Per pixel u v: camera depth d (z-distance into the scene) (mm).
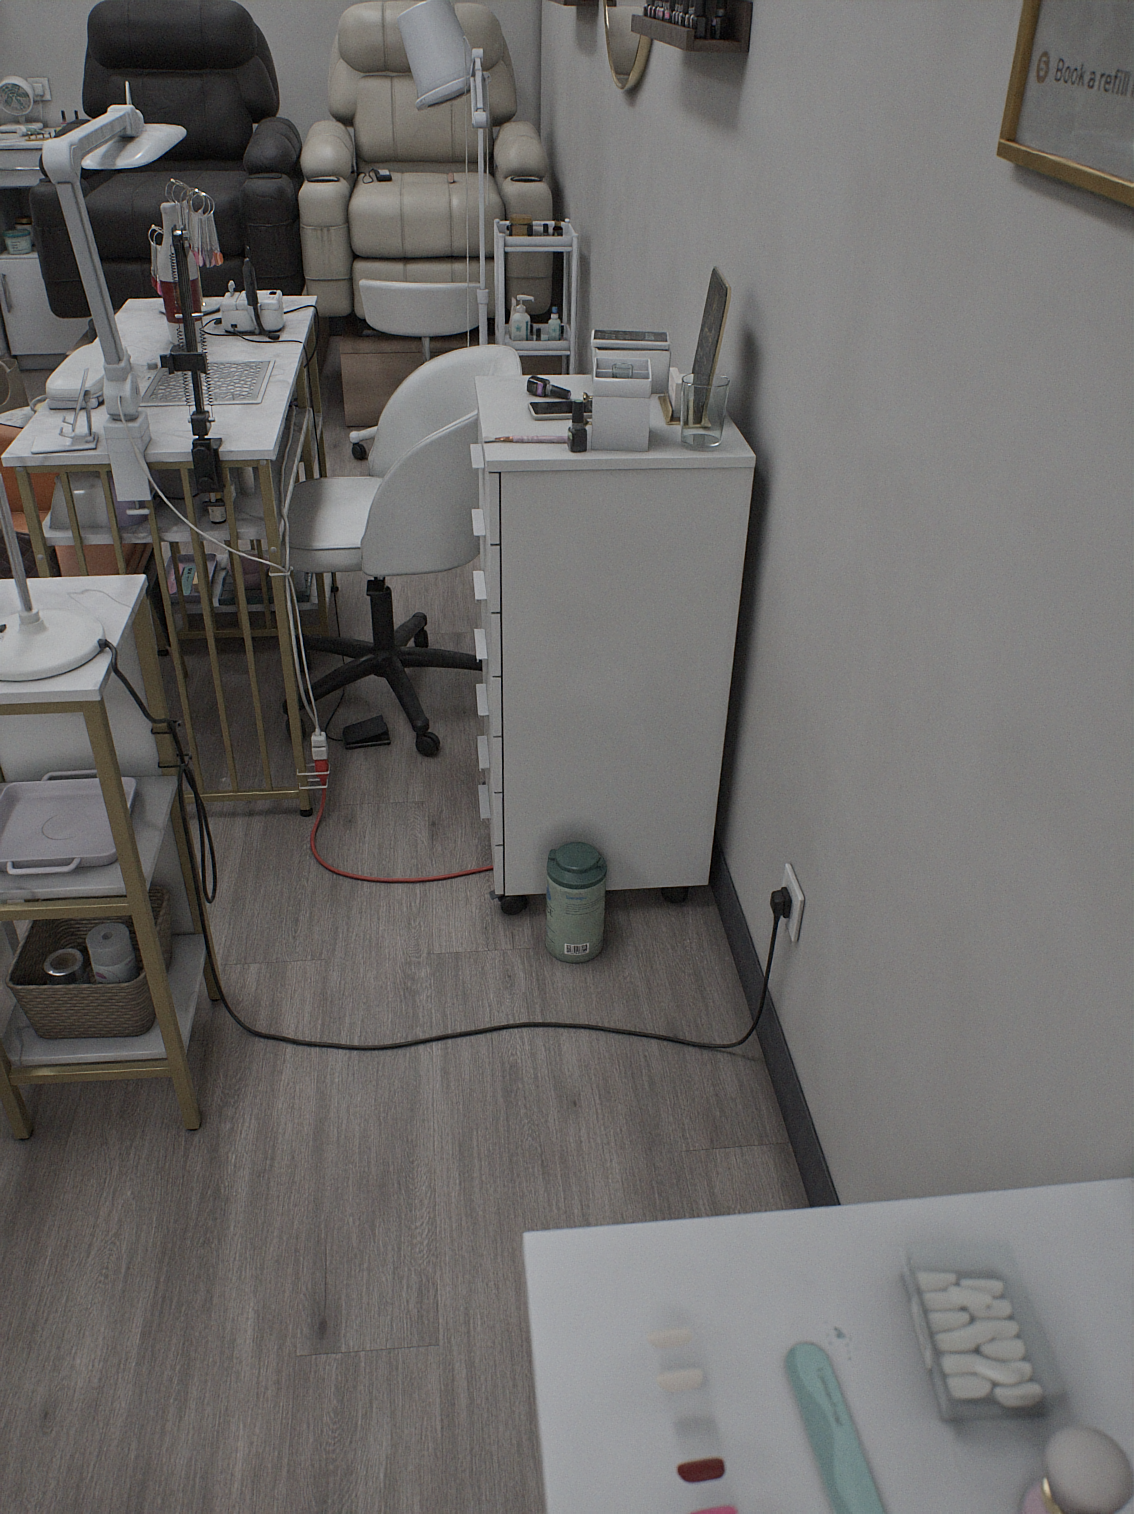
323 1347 1567
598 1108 1908
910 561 1302
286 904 2294
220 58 4301
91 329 3796
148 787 1783
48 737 1758
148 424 2076
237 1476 1426
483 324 3681
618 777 2110
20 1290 1619
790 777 1800
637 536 1857
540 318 4764
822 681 1628
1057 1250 815
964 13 1097
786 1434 709
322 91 5001
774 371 1787
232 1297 1623
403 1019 2056
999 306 1066
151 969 1656
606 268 3425
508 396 2010
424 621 3085
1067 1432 636
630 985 2136
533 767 2079
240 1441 1462
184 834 1873
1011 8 1008
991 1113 1154
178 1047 1745
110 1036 1788
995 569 1101
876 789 1438
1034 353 1007
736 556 1894
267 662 3052
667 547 1873
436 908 2294
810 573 1659
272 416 2207
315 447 2903
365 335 4087
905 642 1327
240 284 4210
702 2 1845
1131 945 901
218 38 4253
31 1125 1833
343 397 4825
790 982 1844
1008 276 1045
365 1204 1751
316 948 2196
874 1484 685
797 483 1700
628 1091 1937
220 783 2615
